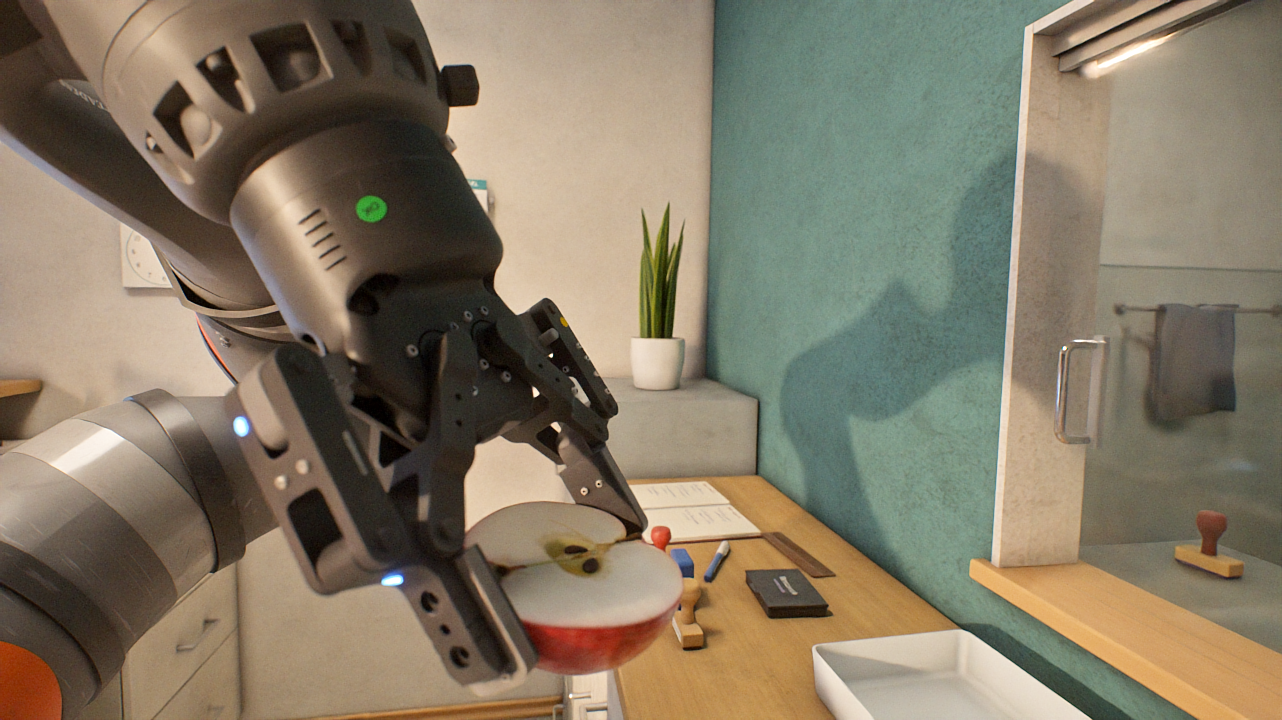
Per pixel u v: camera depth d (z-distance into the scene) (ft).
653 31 6.042
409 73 0.647
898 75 3.038
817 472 3.885
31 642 0.994
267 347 1.305
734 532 3.503
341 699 6.038
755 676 2.201
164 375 5.545
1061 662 2.095
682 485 4.358
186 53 0.543
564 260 6.070
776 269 4.546
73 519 1.111
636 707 2.020
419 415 0.589
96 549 1.119
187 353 5.563
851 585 2.936
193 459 1.277
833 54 3.694
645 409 4.694
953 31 2.641
